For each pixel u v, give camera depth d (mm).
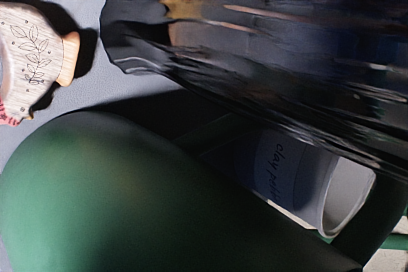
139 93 218
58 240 106
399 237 270
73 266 97
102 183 118
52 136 159
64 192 120
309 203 242
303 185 242
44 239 110
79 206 112
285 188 258
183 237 93
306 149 242
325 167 227
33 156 150
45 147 152
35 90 152
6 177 157
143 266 88
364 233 120
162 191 112
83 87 190
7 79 143
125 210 105
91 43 184
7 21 131
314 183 233
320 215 233
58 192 121
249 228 97
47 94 176
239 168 303
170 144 155
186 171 127
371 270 397
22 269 117
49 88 158
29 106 153
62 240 105
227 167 306
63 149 144
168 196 109
